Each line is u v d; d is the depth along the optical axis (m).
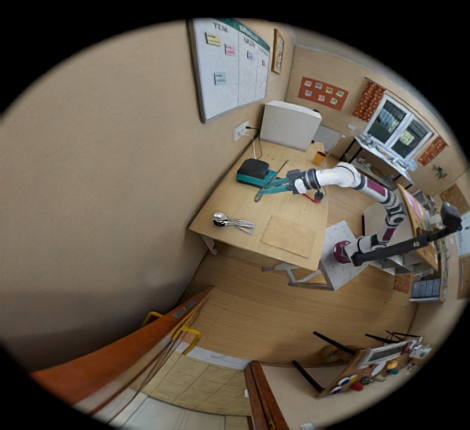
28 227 0.086
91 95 0.057
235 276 1.341
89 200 0.187
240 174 0.672
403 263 0.784
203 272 1.366
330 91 0.783
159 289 0.673
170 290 0.853
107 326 0.314
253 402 0.285
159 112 0.195
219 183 0.806
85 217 0.193
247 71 0.244
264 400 0.265
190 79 0.161
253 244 0.603
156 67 0.076
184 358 0.949
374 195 0.224
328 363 0.740
